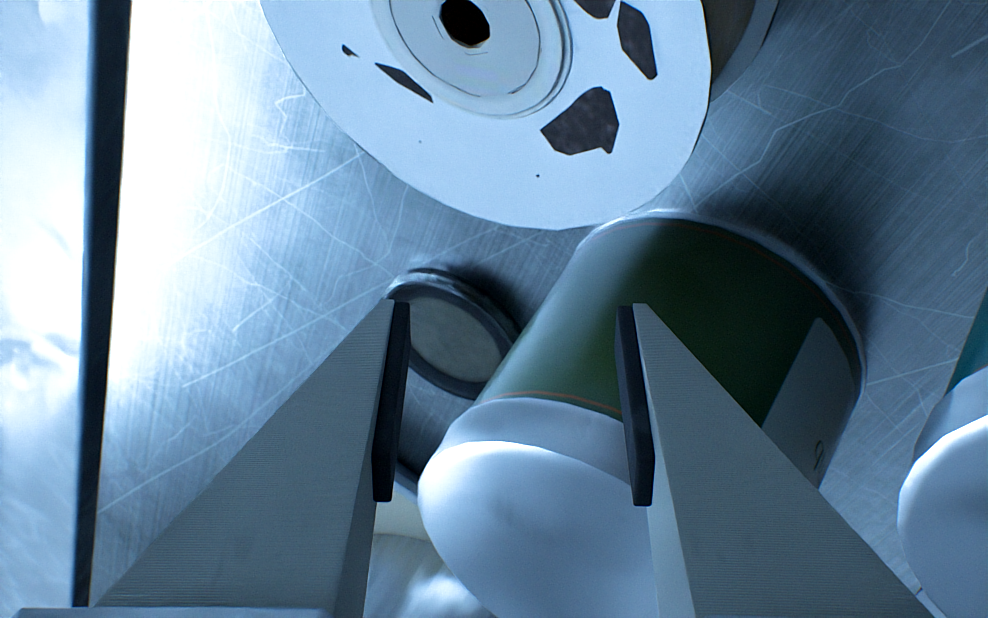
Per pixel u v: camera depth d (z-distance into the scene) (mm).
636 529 303
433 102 311
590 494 302
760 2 298
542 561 333
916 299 338
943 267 327
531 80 290
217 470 603
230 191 450
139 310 537
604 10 269
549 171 308
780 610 113
